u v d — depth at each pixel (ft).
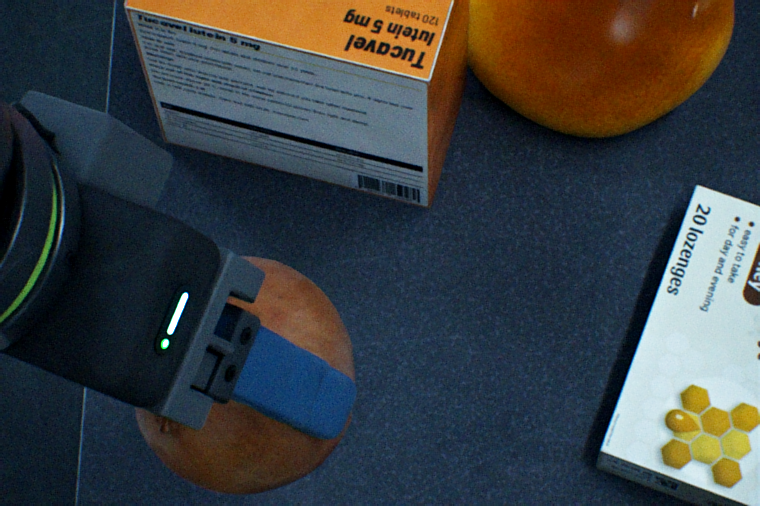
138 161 1.883
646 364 2.564
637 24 2.604
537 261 2.699
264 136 2.656
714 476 2.511
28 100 1.879
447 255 2.705
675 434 2.531
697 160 2.744
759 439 2.526
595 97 2.645
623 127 2.690
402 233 2.717
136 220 1.754
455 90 2.663
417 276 2.695
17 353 1.778
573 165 2.746
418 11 2.407
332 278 2.697
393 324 2.673
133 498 2.599
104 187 1.853
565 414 2.624
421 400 2.635
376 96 2.450
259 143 2.682
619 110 2.657
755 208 2.634
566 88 2.648
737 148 2.749
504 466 2.602
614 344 2.656
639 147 2.753
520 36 2.646
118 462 2.616
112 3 6.546
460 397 2.636
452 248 2.708
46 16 6.535
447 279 2.693
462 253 2.705
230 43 2.428
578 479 2.594
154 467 2.613
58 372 1.758
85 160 1.831
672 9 2.606
